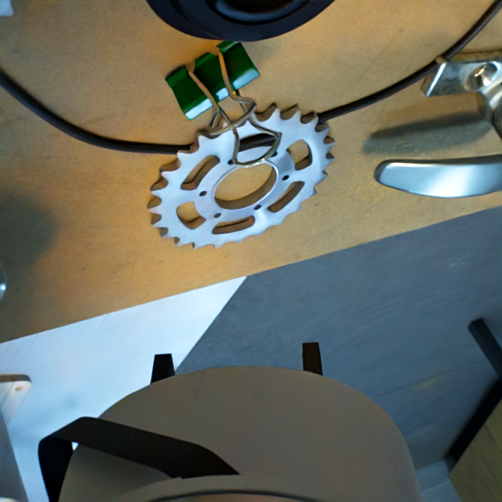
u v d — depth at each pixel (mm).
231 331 2289
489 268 2608
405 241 2287
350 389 198
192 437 177
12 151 282
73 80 270
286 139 325
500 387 3387
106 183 312
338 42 303
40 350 554
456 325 2835
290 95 314
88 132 289
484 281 2664
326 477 168
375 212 396
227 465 152
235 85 276
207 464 153
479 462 3528
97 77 273
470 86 346
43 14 248
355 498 151
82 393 615
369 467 176
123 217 330
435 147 376
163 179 321
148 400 192
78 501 177
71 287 350
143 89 284
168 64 280
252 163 275
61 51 260
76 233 326
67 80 269
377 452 182
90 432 183
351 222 395
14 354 546
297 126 322
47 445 202
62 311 360
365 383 2906
